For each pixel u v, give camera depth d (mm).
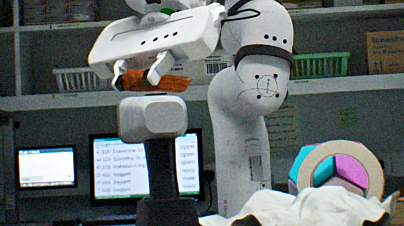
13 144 4189
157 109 1250
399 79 4158
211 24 1522
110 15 4484
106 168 4200
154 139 1260
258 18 1938
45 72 4460
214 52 4231
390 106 4400
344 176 1553
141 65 1574
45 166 4159
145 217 1219
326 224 1308
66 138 4420
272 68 1928
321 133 4394
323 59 4393
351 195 1373
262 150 1980
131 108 1277
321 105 4409
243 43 1931
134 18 1603
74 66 4460
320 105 4409
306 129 4398
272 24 1942
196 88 4176
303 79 4169
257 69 1919
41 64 4465
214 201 4370
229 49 2025
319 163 1541
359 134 4389
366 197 1518
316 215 1338
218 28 1536
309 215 1345
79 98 4183
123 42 1586
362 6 4200
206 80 4216
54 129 4426
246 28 1935
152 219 1213
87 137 4418
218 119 2001
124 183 4181
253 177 1961
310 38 4448
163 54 1520
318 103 4410
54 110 4437
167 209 1217
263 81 1918
